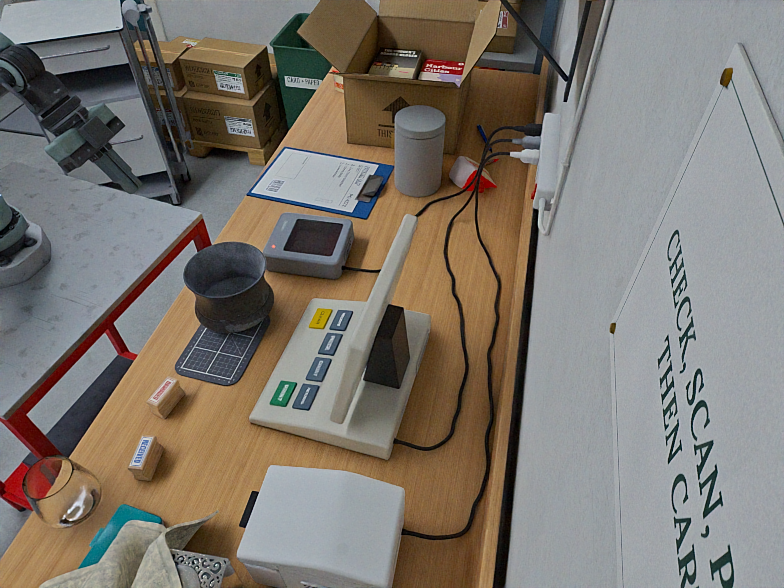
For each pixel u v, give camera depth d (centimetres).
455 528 84.4
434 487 88.7
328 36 143.9
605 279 45.4
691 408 23.0
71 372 213.2
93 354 218.9
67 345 104.1
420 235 129.5
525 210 124.5
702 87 29.6
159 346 108.1
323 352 101.6
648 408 28.3
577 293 57.7
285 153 151.9
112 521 83.6
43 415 200.6
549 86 181.0
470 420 96.8
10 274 112.7
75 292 113.3
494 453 86.4
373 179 142.4
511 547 75.2
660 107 37.5
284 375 100.2
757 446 17.4
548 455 58.3
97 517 85.8
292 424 92.3
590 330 47.8
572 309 59.1
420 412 97.9
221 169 302.6
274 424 93.7
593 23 86.1
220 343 108.1
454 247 126.6
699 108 29.5
